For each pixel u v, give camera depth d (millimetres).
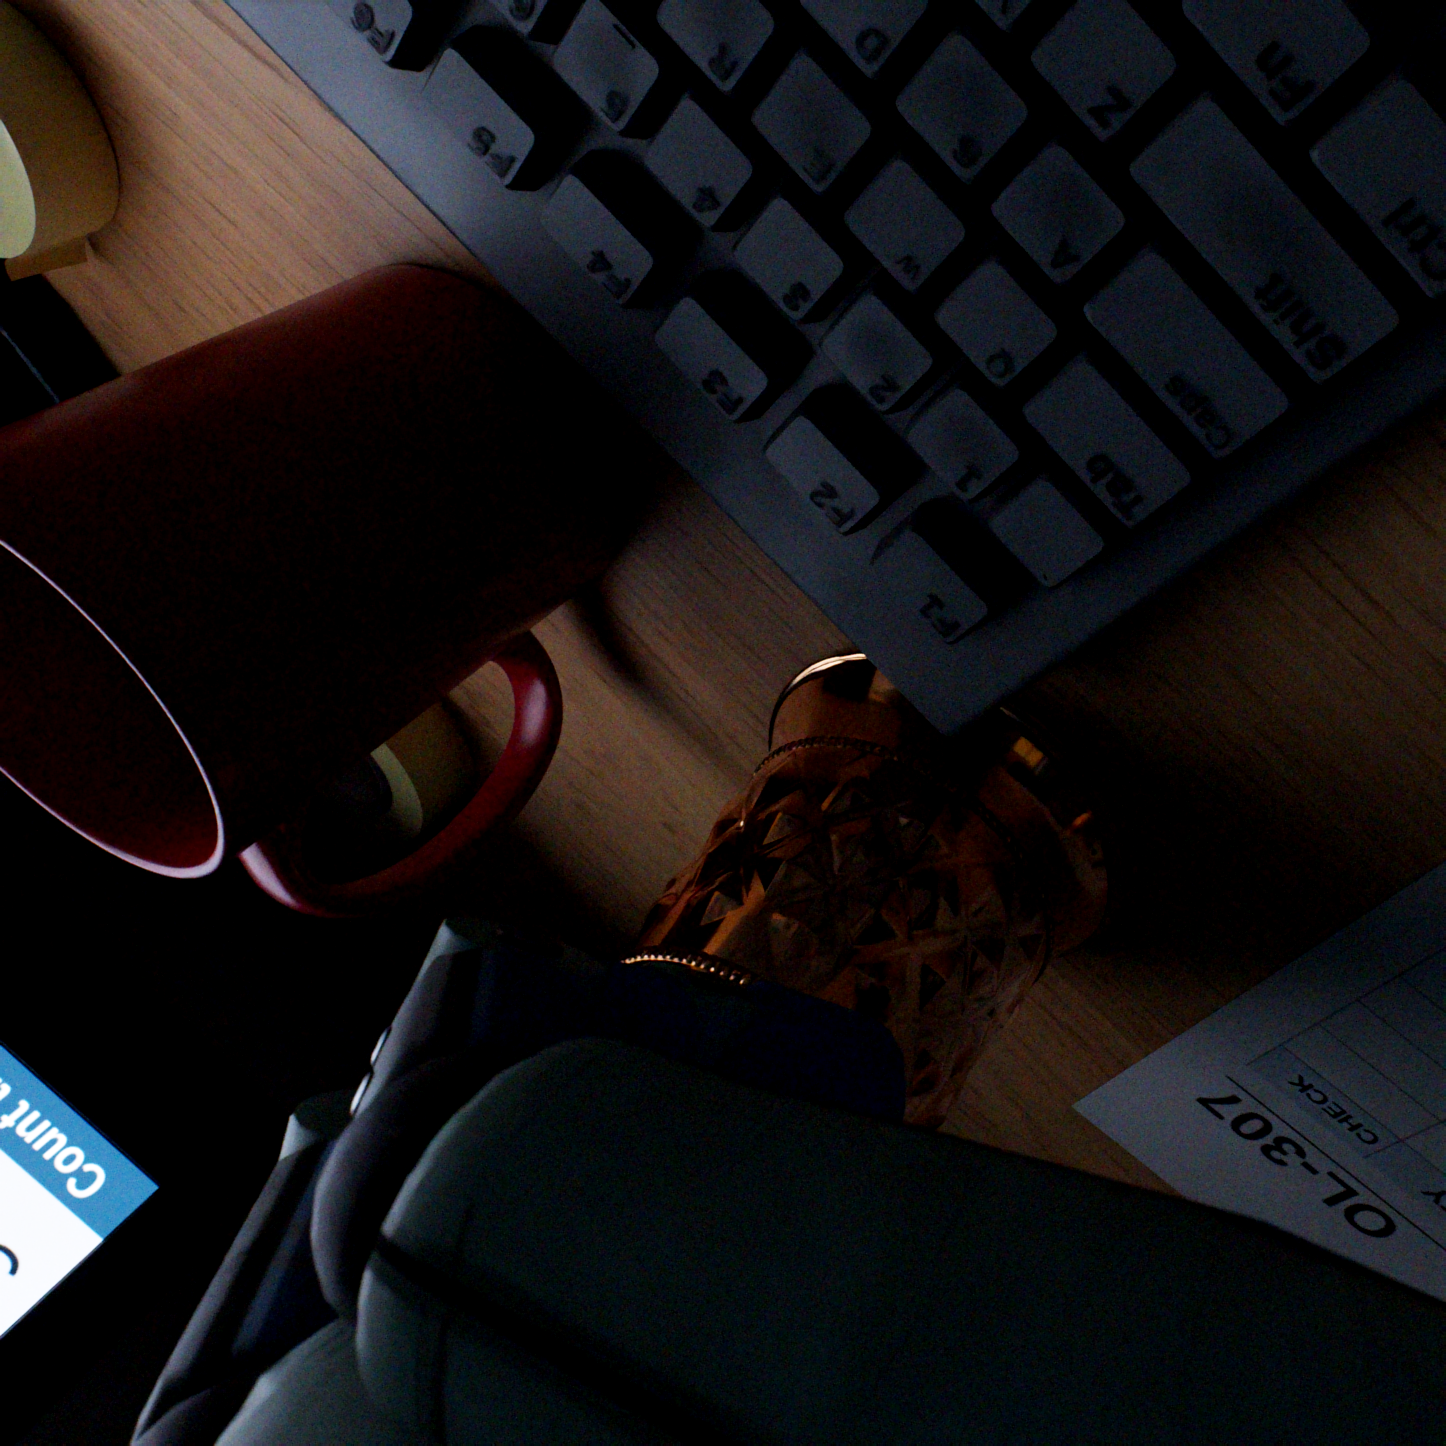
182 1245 301
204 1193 306
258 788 212
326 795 369
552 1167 52
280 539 212
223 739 202
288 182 271
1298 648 226
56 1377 280
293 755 216
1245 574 222
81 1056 302
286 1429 52
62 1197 292
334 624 217
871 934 226
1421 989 256
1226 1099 301
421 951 446
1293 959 267
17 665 243
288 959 497
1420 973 254
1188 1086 304
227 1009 478
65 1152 295
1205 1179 321
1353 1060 275
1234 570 223
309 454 220
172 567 199
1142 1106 316
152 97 275
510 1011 69
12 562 241
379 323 245
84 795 242
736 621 285
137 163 288
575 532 266
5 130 270
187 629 198
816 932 222
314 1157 84
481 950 83
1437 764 226
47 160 277
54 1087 297
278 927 489
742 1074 97
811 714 271
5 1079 294
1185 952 280
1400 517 204
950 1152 54
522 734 302
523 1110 54
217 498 208
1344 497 207
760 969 217
